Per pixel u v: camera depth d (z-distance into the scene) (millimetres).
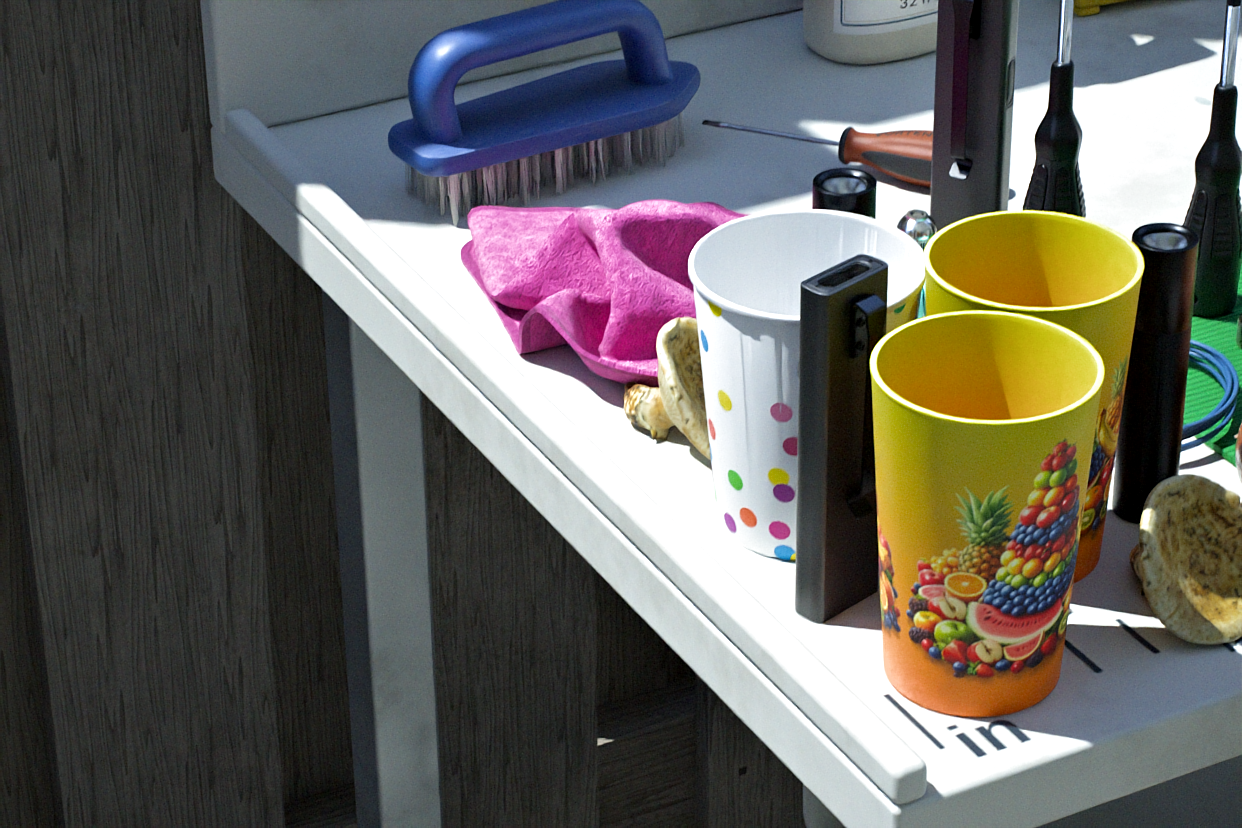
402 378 1627
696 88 1549
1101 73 1629
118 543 1839
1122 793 1148
